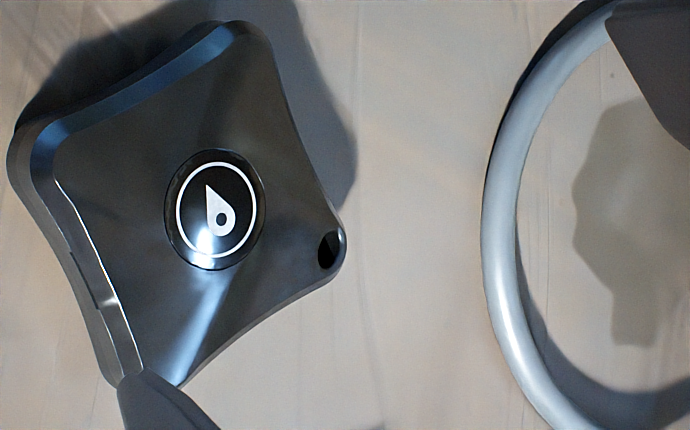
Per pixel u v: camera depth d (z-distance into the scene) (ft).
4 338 0.628
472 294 0.784
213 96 0.638
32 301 0.635
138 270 0.624
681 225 0.871
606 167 0.831
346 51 0.724
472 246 0.781
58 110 0.624
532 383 0.794
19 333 0.632
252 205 0.651
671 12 0.401
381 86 0.738
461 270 0.778
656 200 0.857
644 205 0.851
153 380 0.381
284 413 0.717
